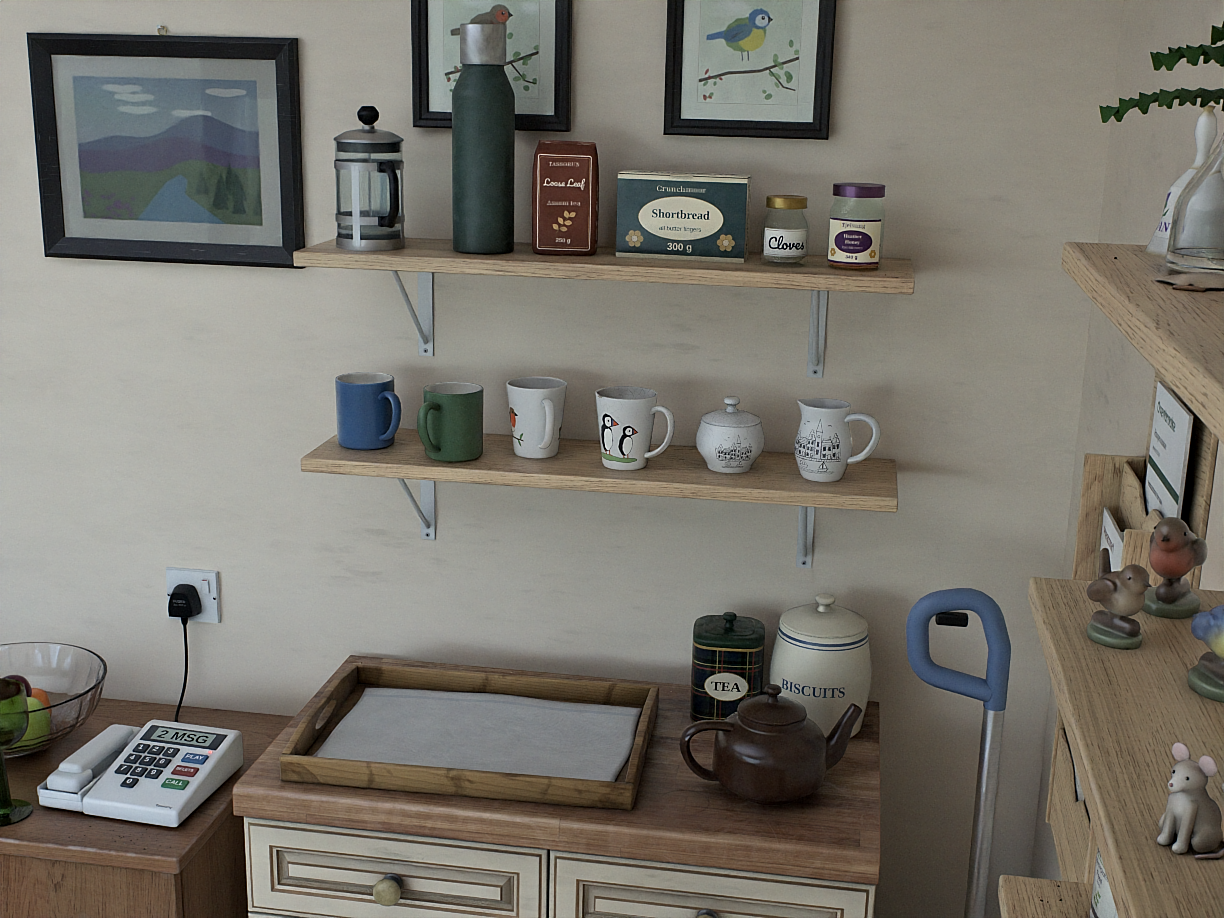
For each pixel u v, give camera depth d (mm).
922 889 2248
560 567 2214
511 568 2228
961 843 2218
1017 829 2198
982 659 2140
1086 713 917
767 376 2088
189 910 1985
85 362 2260
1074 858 1460
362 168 1940
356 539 2259
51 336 2258
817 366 2068
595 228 1956
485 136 1914
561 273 1896
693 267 1880
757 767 1817
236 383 2227
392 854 1878
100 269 2217
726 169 2024
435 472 1994
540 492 2189
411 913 1896
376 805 1841
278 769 1918
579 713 2081
